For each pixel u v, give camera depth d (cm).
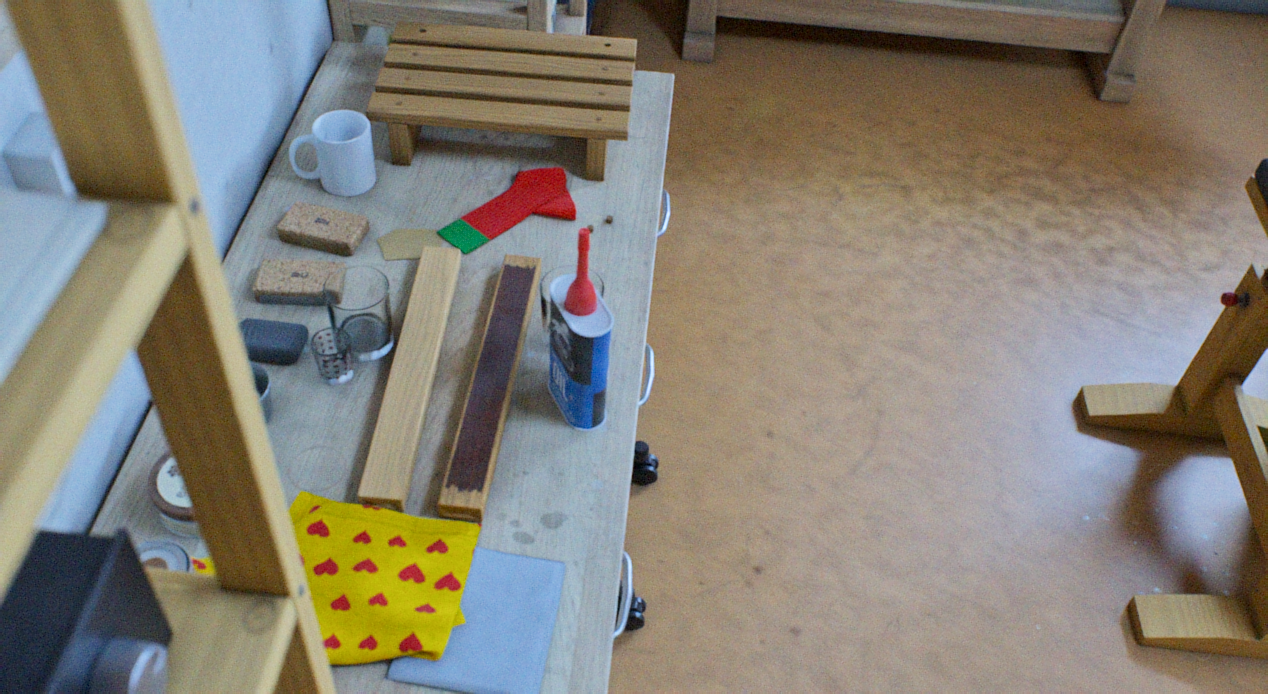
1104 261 286.8
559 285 131.2
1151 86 342.7
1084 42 329.6
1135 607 215.5
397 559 122.6
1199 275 284.9
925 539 226.7
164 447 133.3
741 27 354.5
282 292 148.5
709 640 209.3
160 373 54.6
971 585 219.9
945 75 341.4
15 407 38.9
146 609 61.0
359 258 156.8
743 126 318.9
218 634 66.6
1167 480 239.8
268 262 151.8
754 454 239.4
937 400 252.2
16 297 41.7
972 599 217.8
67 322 41.7
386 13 192.1
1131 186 308.5
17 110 104.9
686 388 251.1
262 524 63.3
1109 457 243.4
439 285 149.9
